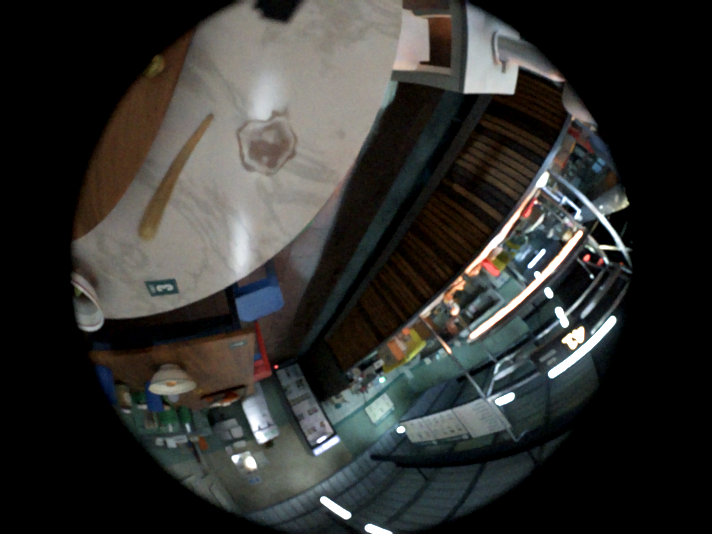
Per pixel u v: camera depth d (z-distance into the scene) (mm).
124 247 158
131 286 195
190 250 240
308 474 2181
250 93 150
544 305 4484
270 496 1541
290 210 302
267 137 200
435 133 1281
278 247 346
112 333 270
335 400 3385
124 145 76
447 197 1338
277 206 283
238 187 225
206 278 293
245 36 95
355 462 2682
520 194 935
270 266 970
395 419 3718
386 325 1937
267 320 1941
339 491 2049
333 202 1287
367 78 199
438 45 683
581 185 4895
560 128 590
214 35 75
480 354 3190
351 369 2469
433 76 353
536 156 790
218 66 108
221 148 177
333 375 2905
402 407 4039
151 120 83
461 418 1528
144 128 83
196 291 297
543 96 592
